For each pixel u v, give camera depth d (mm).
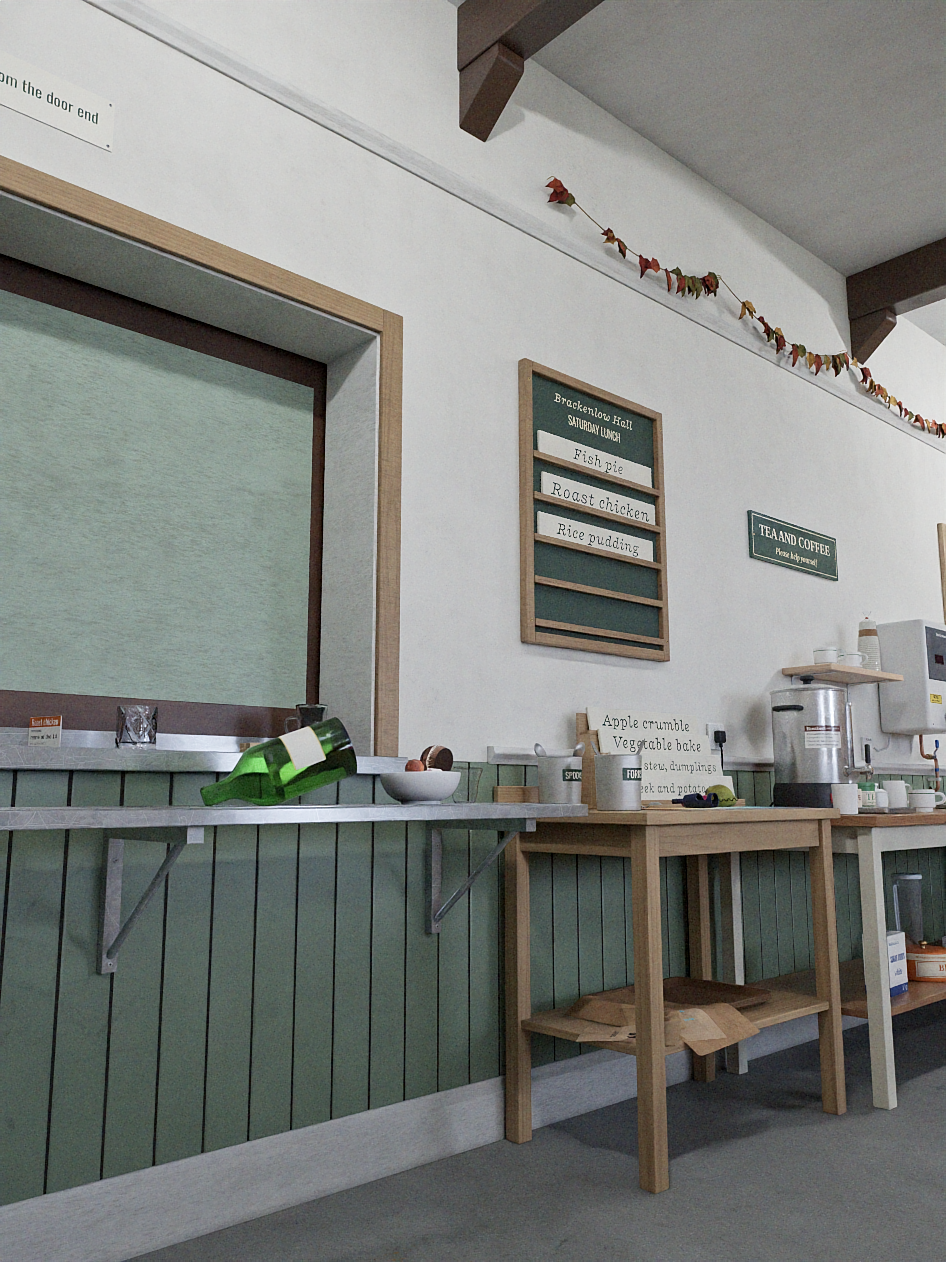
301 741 1775
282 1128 2029
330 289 2355
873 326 4148
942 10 2811
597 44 2937
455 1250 1813
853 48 2954
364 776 2269
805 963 3408
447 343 2617
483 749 2533
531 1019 2415
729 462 3471
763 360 3711
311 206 2368
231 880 2019
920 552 4443
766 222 3851
